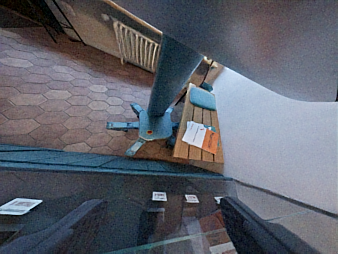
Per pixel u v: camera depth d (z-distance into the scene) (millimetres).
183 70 290
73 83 792
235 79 813
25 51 762
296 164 301
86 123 673
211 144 535
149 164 481
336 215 203
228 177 441
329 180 241
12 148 363
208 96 822
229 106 723
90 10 836
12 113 539
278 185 316
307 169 279
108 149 646
